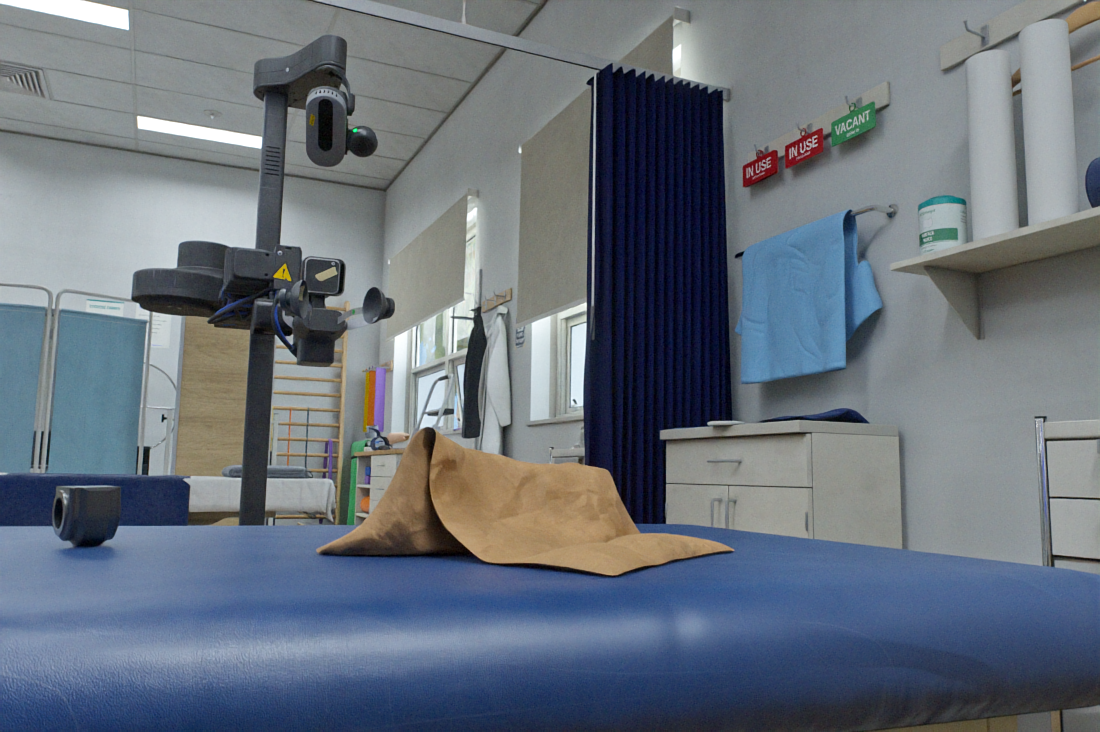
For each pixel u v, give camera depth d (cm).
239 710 36.3
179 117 712.7
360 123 718.3
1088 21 204.9
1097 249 205.5
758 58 330.7
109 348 488.5
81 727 34.2
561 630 43.1
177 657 36.6
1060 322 212.7
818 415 246.8
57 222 756.6
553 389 516.1
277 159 141.4
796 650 46.7
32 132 750.2
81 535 62.6
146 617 38.1
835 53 292.0
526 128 543.9
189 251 132.1
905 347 256.3
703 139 331.7
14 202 744.2
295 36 576.4
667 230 320.7
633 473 306.5
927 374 248.3
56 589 42.7
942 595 53.1
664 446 312.1
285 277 111.9
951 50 246.3
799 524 238.4
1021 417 220.6
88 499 62.5
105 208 773.9
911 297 255.5
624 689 42.5
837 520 239.6
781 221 311.9
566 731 41.4
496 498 66.3
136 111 701.1
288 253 112.4
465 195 623.6
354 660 38.8
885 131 269.2
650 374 310.0
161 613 38.5
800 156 297.7
